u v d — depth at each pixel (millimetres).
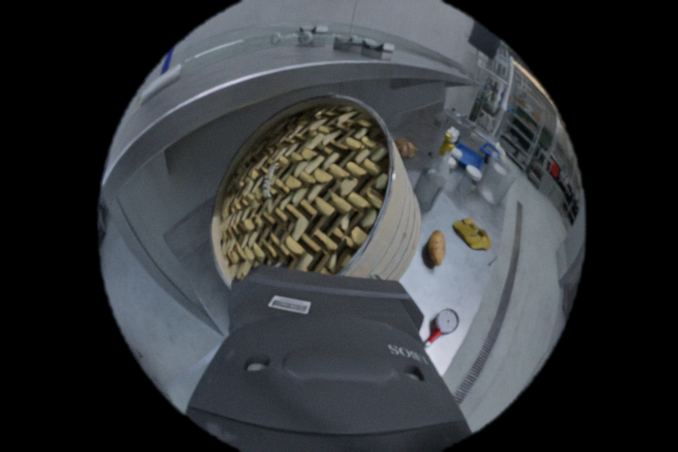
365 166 199
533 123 2692
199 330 1076
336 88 568
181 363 862
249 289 115
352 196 194
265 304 93
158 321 986
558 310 1326
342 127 225
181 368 834
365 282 133
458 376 1072
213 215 282
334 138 220
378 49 259
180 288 517
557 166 2464
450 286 520
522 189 2813
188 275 437
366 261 183
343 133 220
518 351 1122
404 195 210
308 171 214
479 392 938
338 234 191
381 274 234
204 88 120
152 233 353
